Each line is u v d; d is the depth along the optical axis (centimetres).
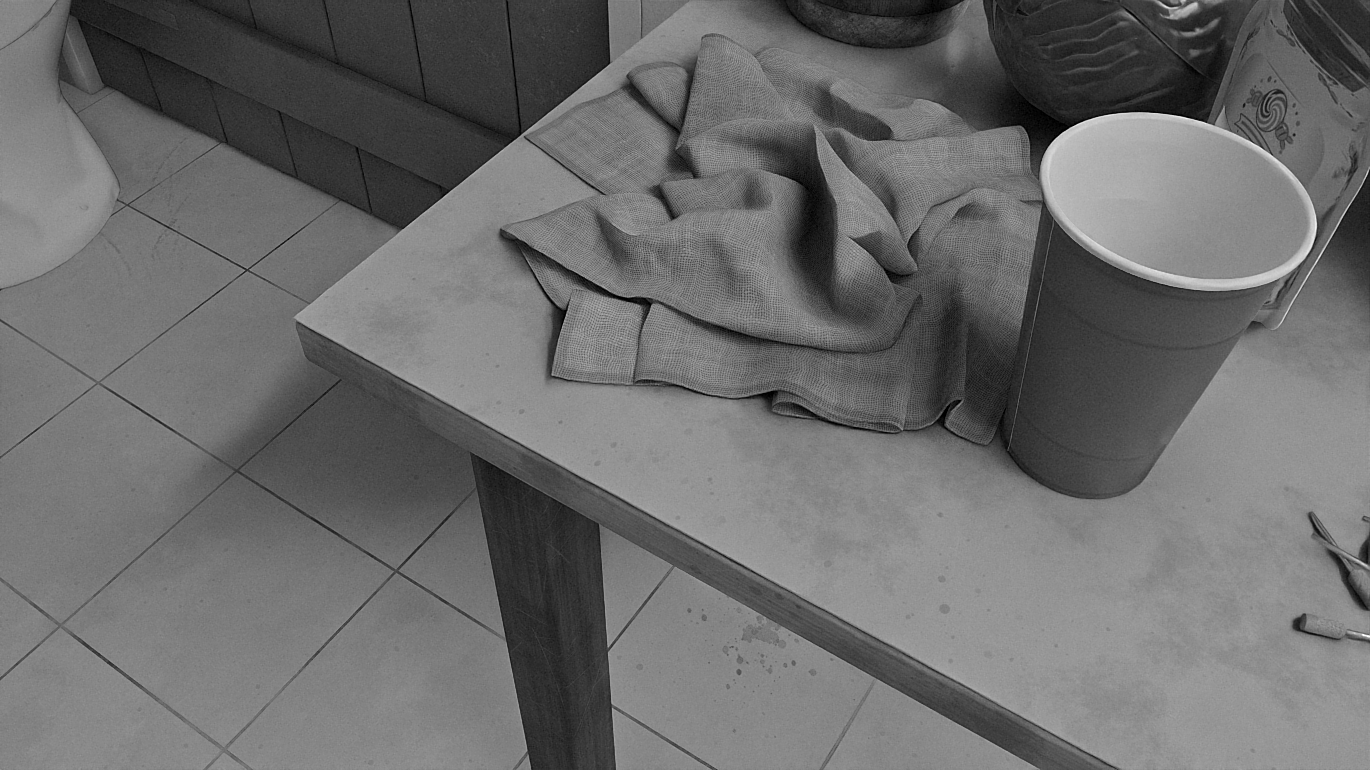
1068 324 40.6
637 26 115.3
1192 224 43.9
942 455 48.1
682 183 55.3
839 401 49.4
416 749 116.7
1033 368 43.8
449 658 123.5
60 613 126.0
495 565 69.1
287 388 148.2
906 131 59.7
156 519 134.5
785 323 50.0
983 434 48.6
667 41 68.2
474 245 56.1
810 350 50.9
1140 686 41.3
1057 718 40.4
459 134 142.4
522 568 67.2
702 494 46.6
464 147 143.5
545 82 131.0
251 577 129.6
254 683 121.1
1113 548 45.2
